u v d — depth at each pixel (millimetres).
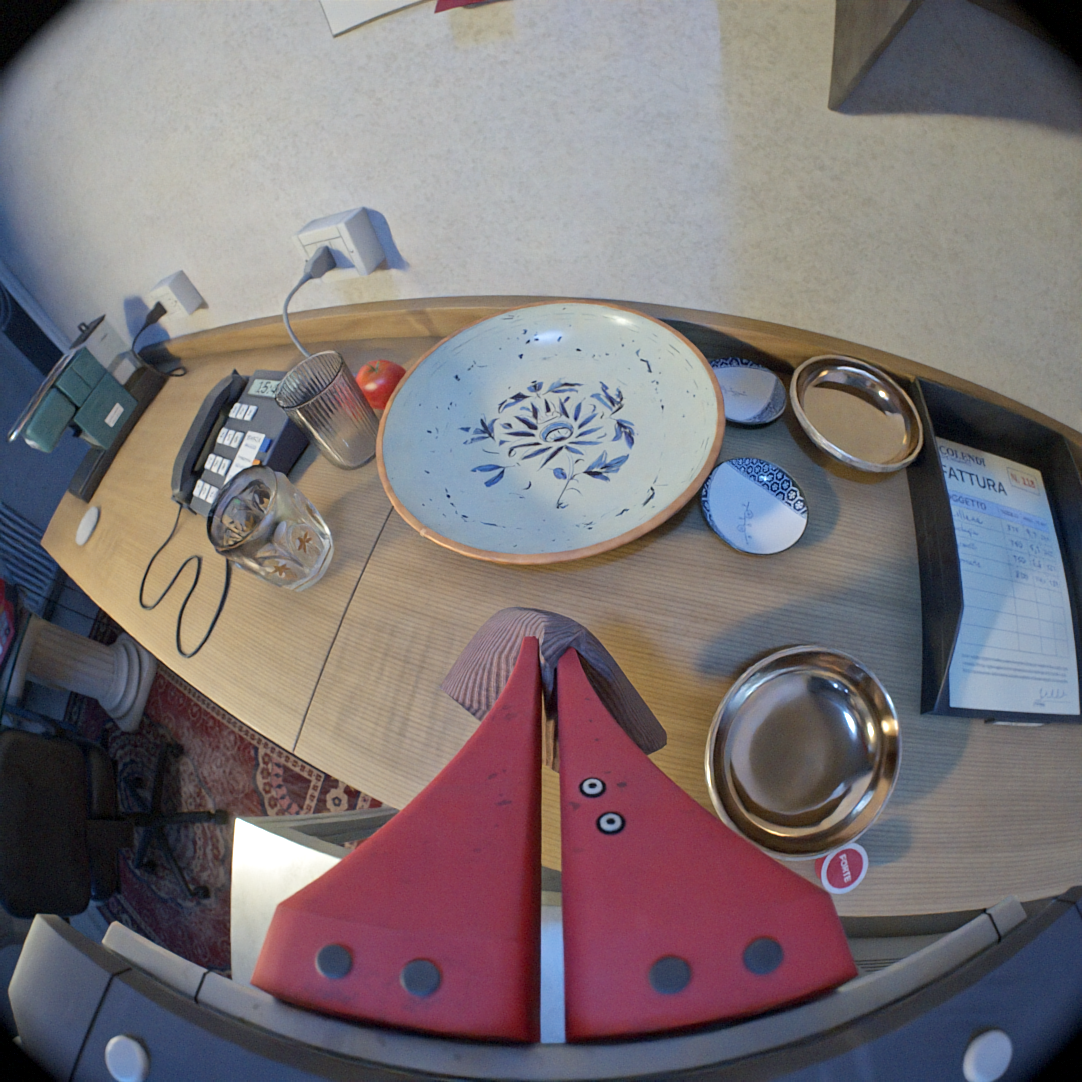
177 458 480
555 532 378
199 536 488
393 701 359
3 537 1324
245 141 324
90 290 598
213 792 1183
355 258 447
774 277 377
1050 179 123
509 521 395
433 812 56
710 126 260
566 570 388
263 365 640
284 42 209
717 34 178
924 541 325
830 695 285
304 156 352
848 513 367
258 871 368
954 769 246
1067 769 200
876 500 367
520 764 65
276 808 1144
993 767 234
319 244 432
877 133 197
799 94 200
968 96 118
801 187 279
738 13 154
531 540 371
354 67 249
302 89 268
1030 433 318
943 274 276
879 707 256
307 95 275
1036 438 317
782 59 178
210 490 471
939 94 133
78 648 1129
